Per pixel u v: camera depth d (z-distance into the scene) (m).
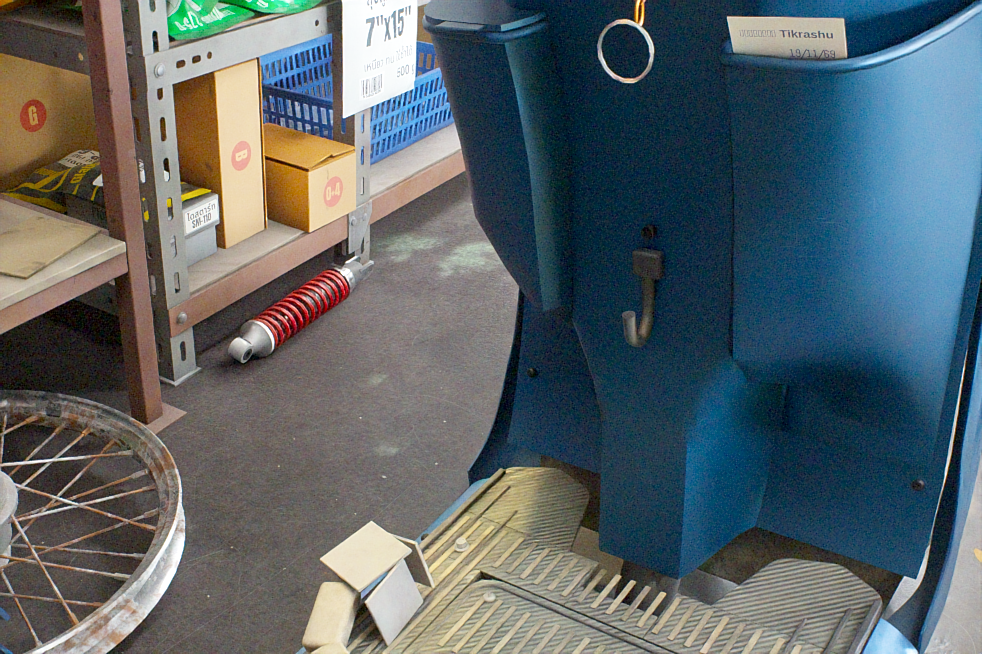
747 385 0.777
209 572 1.099
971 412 0.770
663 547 0.815
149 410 1.305
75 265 1.129
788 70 0.562
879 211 0.620
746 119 0.601
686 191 0.695
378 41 1.496
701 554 0.826
